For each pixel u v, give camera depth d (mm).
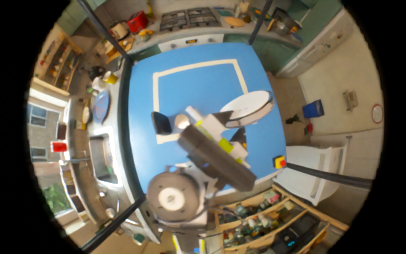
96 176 445
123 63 589
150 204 75
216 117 201
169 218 70
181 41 708
